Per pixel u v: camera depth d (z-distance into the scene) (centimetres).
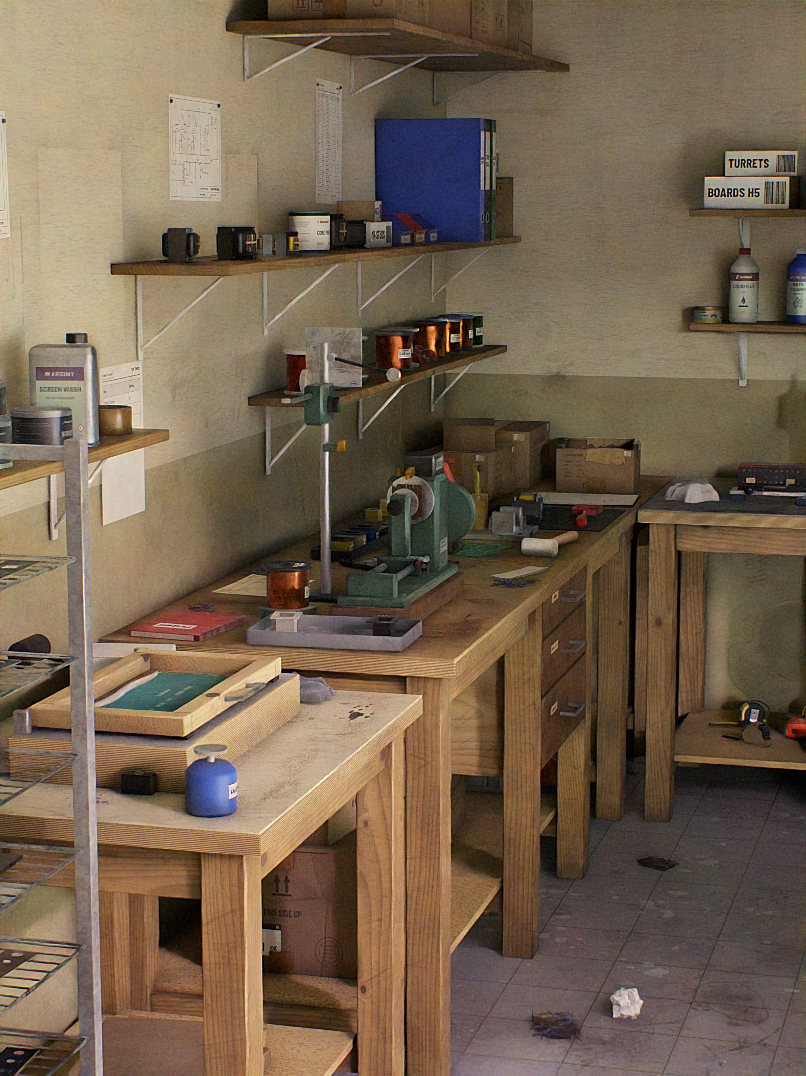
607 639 593.9
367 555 512.3
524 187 650.5
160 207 440.2
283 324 516.9
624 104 639.0
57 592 400.2
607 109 640.5
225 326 479.2
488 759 496.7
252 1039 323.5
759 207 612.4
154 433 394.6
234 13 476.4
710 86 631.7
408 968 413.8
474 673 434.3
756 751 607.7
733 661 655.9
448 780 411.2
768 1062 435.6
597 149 643.1
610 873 555.4
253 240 435.7
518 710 485.2
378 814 394.5
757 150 631.0
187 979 433.5
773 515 576.0
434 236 566.2
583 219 647.4
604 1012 462.1
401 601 426.2
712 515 580.1
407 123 578.4
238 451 490.5
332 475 559.1
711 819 602.6
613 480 616.1
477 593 464.4
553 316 654.2
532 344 657.2
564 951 498.9
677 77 633.8
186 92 451.2
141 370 433.2
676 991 474.1
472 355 614.0
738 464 646.4
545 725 496.5
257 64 491.9
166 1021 389.2
